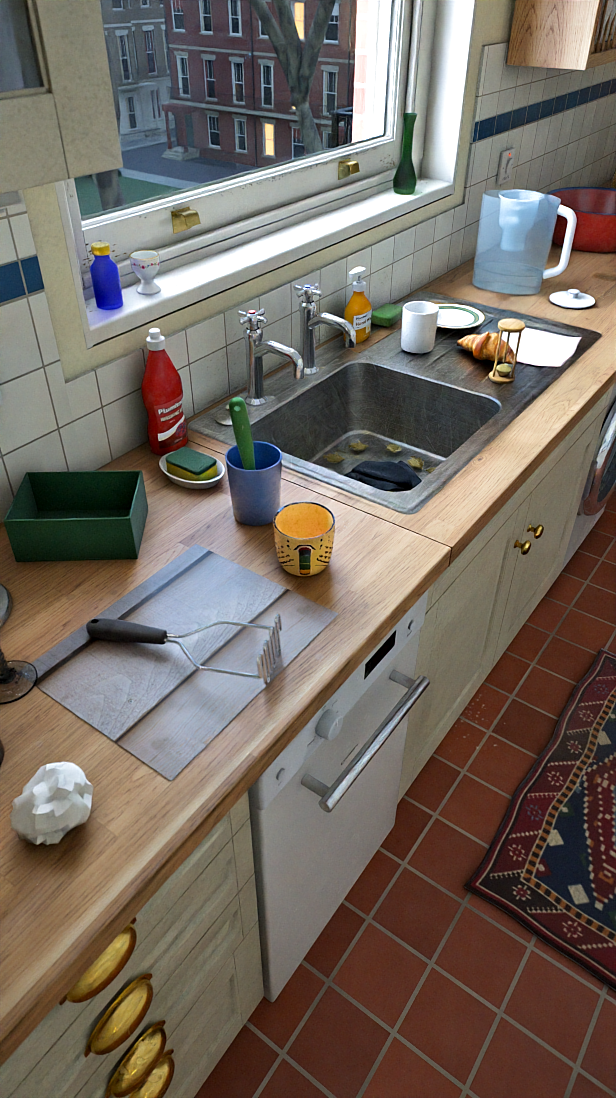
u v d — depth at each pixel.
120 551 1.104
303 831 1.154
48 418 1.184
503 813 1.797
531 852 1.713
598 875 1.672
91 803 0.792
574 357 1.694
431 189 1.946
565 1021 1.449
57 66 0.665
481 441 1.393
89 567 1.099
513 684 2.119
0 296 1.039
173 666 0.944
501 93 2.035
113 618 1.013
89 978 0.755
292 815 1.087
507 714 2.034
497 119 2.068
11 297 1.053
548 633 2.282
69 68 0.674
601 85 2.616
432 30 1.847
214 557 1.118
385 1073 1.379
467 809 1.804
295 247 1.556
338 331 1.798
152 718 0.879
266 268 1.502
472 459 1.349
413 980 1.503
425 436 1.677
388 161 1.941
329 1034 1.427
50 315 1.127
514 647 2.234
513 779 1.872
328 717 1.019
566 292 2.007
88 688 0.915
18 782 0.811
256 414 1.473
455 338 1.797
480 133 2.017
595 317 1.897
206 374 1.458
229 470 1.131
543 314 1.912
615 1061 1.399
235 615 1.019
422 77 1.886
